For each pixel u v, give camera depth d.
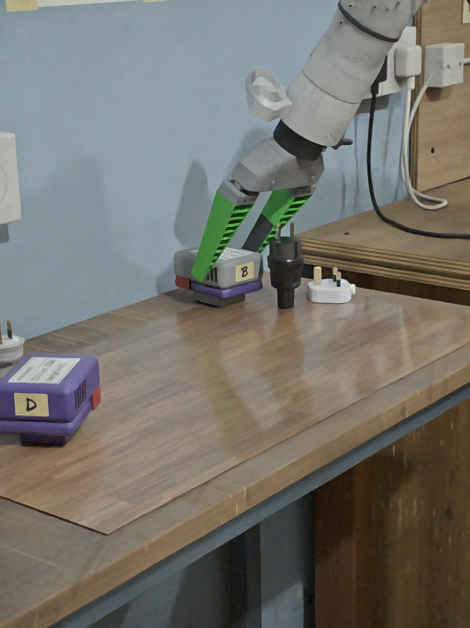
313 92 1.273
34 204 1.315
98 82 1.359
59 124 1.324
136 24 1.391
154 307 1.424
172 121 1.465
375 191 1.848
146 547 0.867
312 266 1.749
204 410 1.102
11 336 1.132
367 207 1.838
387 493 1.760
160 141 1.454
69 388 0.998
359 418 1.081
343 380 1.170
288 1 1.603
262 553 1.769
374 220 1.744
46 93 1.303
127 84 1.395
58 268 1.358
